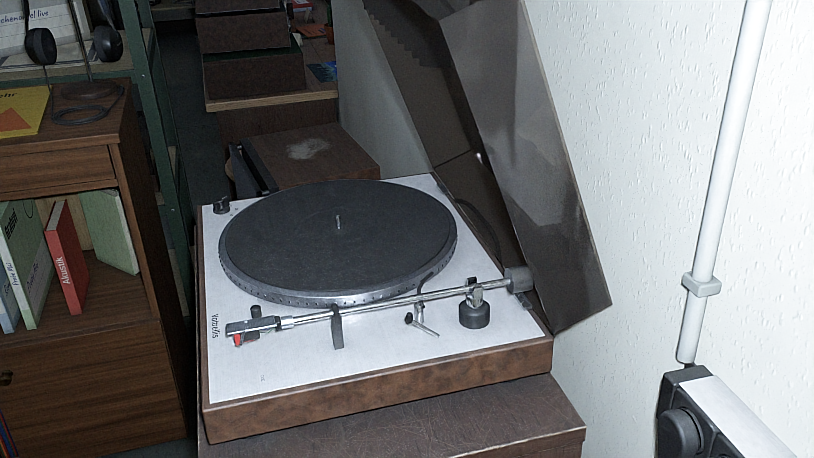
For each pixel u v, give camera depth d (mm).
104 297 1742
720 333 611
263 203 992
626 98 696
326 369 719
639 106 676
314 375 712
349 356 736
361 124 2157
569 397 944
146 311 1686
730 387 610
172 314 1888
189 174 3357
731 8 538
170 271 1993
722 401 596
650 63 648
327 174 1325
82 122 1484
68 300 1661
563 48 807
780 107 506
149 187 1837
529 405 760
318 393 702
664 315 690
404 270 832
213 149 3610
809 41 473
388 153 1836
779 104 506
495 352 739
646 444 765
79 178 1470
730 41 544
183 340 2042
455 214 995
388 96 1730
